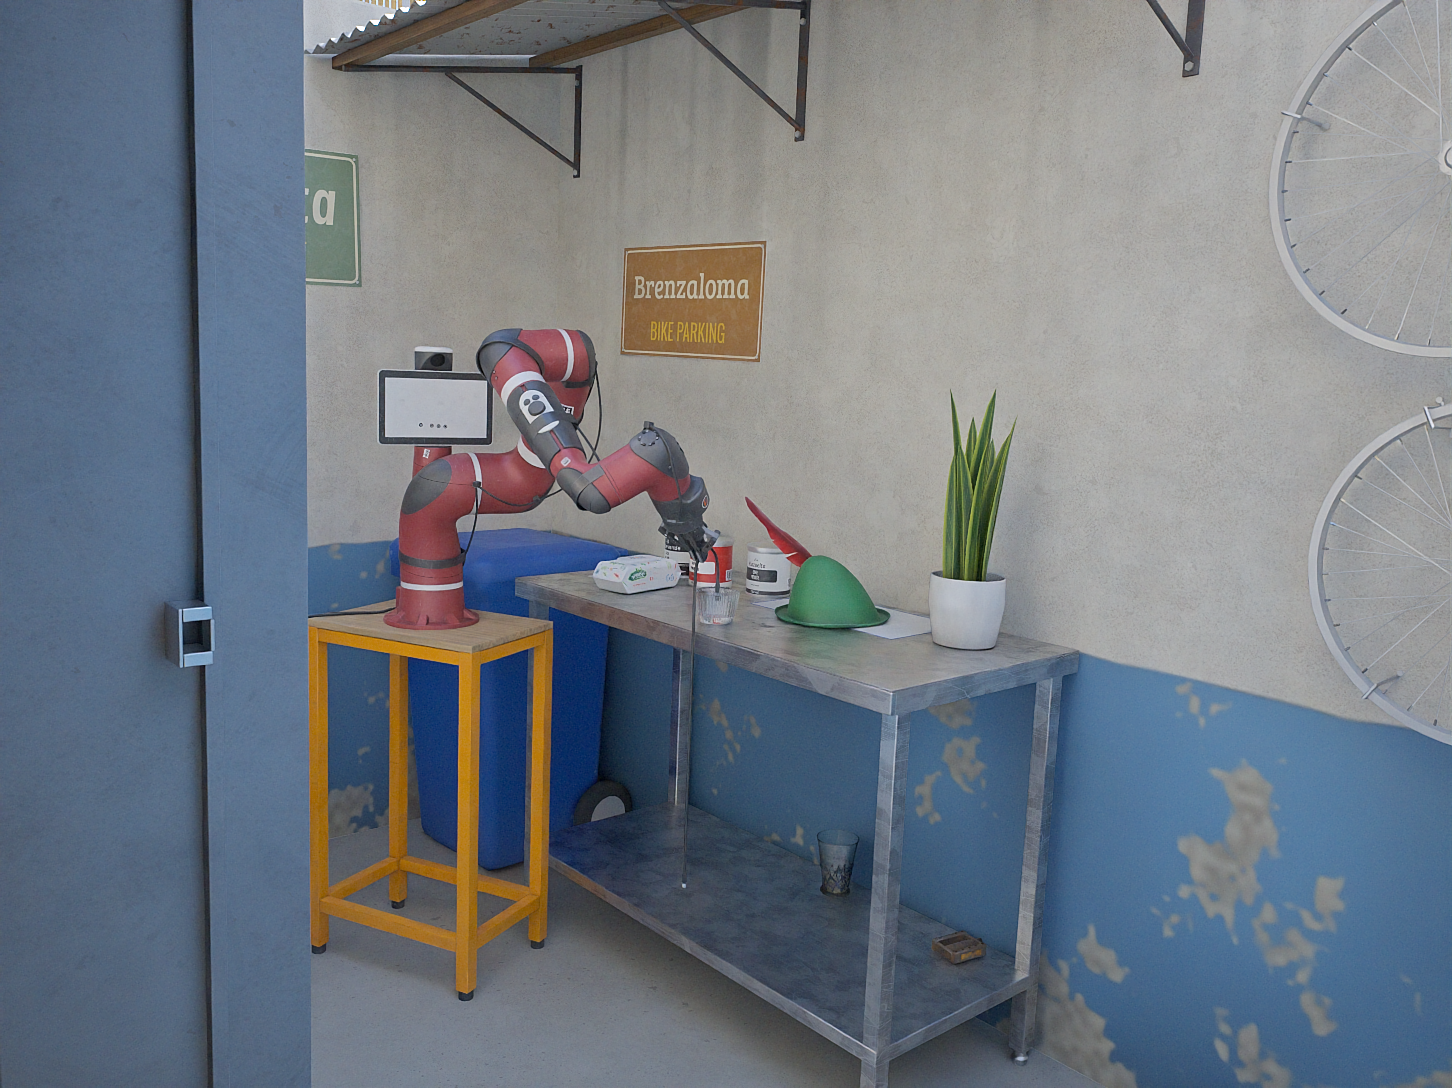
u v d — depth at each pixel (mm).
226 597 840
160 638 815
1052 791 2355
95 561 782
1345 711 1971
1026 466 2414
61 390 756
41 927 789
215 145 797
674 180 3205
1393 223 1873
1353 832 1973
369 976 2663
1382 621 1920
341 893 2796
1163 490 2192
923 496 2620
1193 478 2147
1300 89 1896
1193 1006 2207
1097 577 2306
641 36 3111
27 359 742
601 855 2881
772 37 2892
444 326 3436
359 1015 2505
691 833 3041
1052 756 2338
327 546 3290
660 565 2768
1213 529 2124
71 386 760
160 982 845
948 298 2537
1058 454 2356
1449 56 1801
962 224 2498
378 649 2574
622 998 2615
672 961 2787
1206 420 2122
